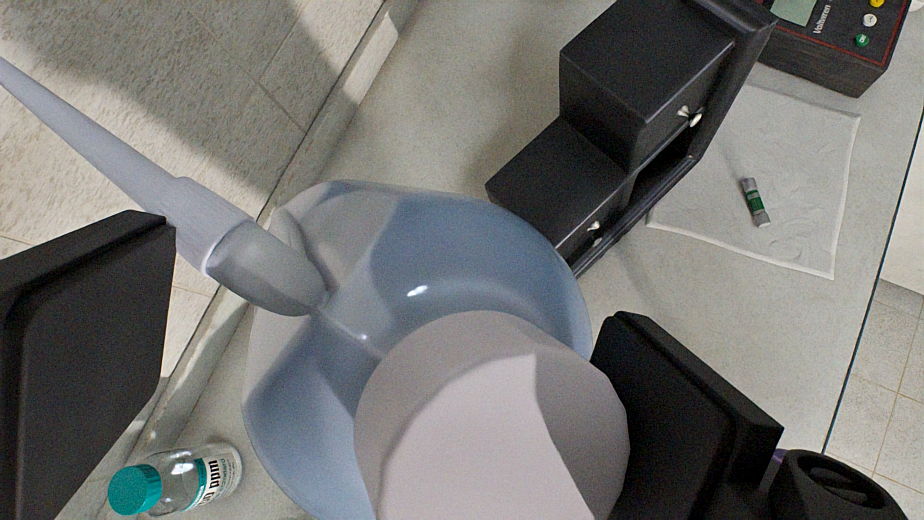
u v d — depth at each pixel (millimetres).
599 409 74
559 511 74
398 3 641
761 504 59
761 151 574
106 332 63
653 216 570
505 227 102
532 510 73
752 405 66
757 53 390
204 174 480
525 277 99
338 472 91
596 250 550
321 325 88
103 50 347
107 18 341
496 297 96
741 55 390
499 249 98
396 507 65
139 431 529
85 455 63
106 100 364
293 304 84
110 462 505
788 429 498
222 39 437
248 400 93
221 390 581
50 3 305
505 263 98
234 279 80
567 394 72
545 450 72
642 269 558
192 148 455
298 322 99
